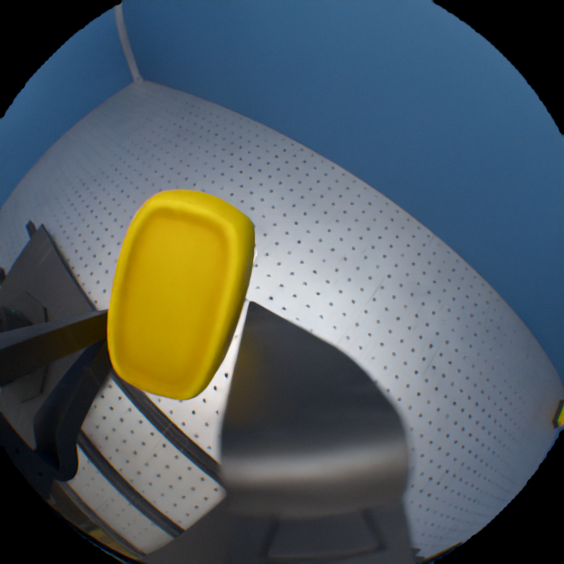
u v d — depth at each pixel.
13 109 0.263
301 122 0.442
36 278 0.363
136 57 0.519
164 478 0.295
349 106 0.346
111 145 0.504
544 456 0.240
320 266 0.408
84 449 0.281
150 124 0.524
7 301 0.345
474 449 0.305
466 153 0.269
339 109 0.363
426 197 0.385
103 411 0.323
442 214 0.385
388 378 0.353
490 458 0.293
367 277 0.404
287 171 0.469
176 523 0.267
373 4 0.164
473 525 0.226
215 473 0.290
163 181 0.460
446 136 0.273
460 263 0.417
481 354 0.362
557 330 0.295
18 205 0.457
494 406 0.329
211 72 0.451
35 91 0.311
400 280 0.403
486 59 0.130
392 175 0.404
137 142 0.503
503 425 0.314
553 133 0.117
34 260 0.375
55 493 0.758
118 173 0.471
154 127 0.519
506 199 0.265
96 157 0.493
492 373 0.350
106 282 0.392
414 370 0.356
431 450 0.312
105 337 0.083
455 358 0.361
